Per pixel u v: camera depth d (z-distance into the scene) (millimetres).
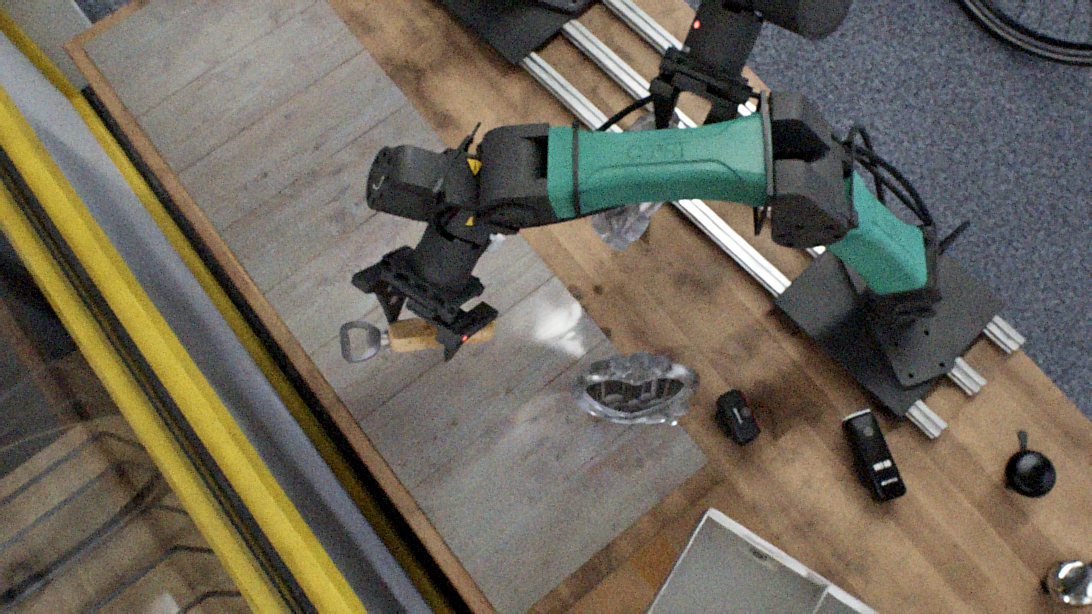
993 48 2142
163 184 1191
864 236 842
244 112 1217
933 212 2027
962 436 1088
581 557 1052
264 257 1159
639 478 1076
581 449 1087
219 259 1160
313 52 1242
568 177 757
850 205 790
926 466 1078
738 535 1050
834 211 757
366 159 1196
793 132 750
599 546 1055
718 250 1157
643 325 1130
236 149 1202
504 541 1058
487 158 785
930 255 974
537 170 776
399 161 784
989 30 2138
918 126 2087
